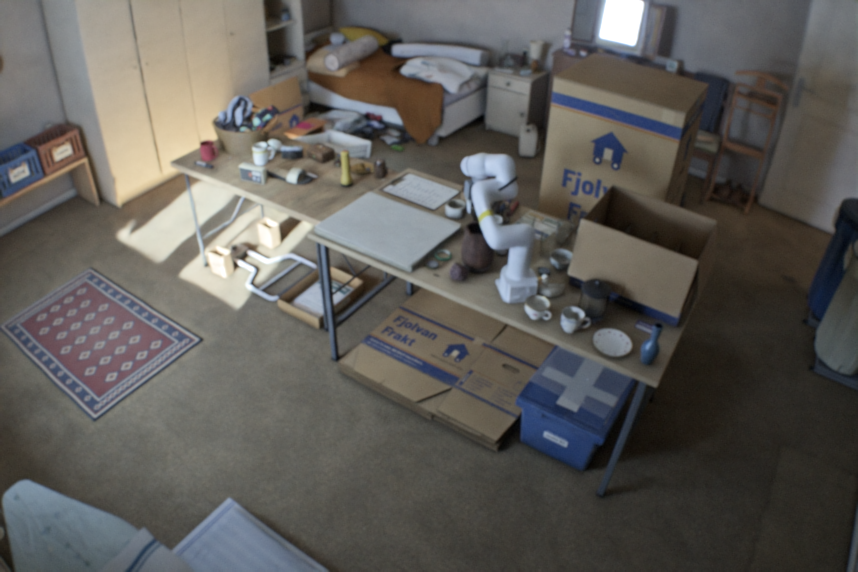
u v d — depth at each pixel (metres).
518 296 2.227
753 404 2.818
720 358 3.087
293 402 2.840
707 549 2.199
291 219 4.127
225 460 2.557
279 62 5.269
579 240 2.174
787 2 3.644
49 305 3.355
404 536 2.295
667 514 2.347
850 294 2.685
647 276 2.069
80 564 1.262
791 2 3.625
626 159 2.533
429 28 5.573
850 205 2.931
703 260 2.033
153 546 1.324
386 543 2.268
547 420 2.468
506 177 2.185
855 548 2.065
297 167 3.175
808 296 3.370
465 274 2.317
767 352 3.118
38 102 3.878
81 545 1.304
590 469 2.547
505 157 2.184
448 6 5.328
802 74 3.735
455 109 4.935
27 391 2.805
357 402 2.850
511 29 5.106
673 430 2.706
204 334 3.200
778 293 3.548
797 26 3.691
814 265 3.811
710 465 2.536
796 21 3.676
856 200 2.986
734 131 4.420
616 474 2.521
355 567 2.181
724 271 3.725
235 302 3.418
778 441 2.621
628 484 2.477
